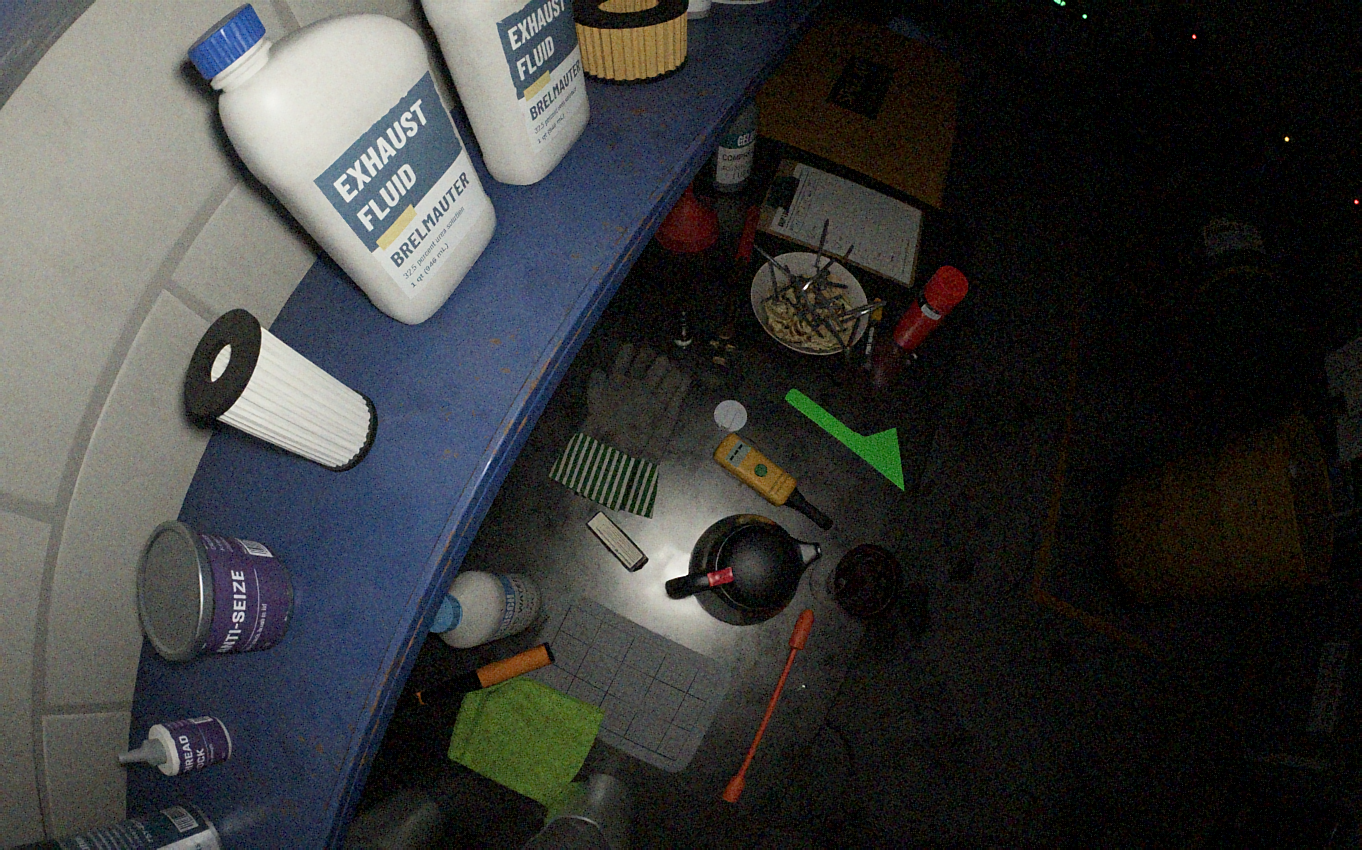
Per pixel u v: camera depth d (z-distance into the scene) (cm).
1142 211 212.1
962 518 157.1
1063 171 215.0
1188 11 114.7
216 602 17.9
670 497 69.2
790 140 108.2
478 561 66.5
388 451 27.5
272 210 27.1
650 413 70.1
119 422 19.7
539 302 30.3
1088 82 246.5
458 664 62.3
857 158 106.9
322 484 26.9
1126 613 143.7
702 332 76.3
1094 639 141.8
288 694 22.9
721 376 74.2
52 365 12.6
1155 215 212.8
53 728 11.4
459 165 24.6
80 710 15.3
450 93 37.7
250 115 11.6
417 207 23.2
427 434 27.8
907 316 70.1
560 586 65.7
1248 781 101.9
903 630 146.9
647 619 64.5
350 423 25.4
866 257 80.5
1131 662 137.4
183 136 16.2
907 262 80.4
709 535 57.2
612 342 75.9
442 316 30.1
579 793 57.3
